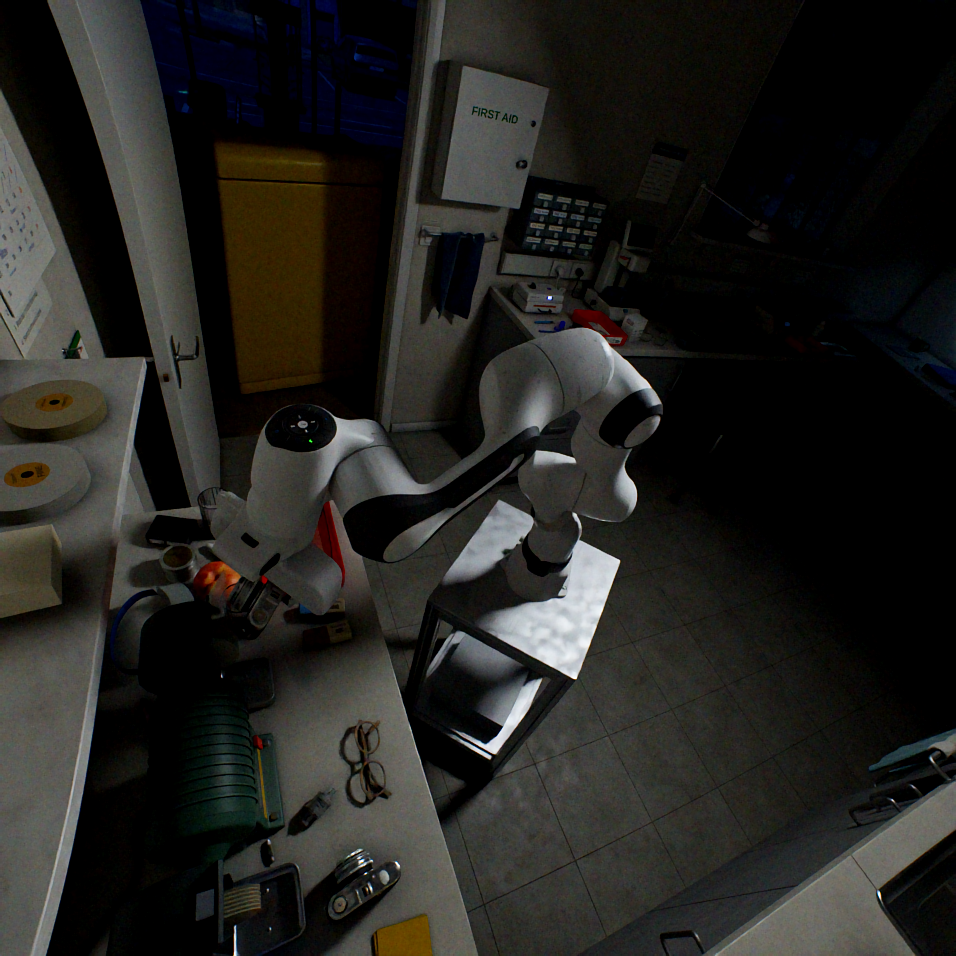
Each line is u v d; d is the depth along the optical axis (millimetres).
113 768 719
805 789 1837
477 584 1235
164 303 1209
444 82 1729
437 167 1896
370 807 764
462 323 2533
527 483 1023
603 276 2417
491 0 1606
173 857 527
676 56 1934
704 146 2263
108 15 961
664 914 1231
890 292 3641
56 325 925
